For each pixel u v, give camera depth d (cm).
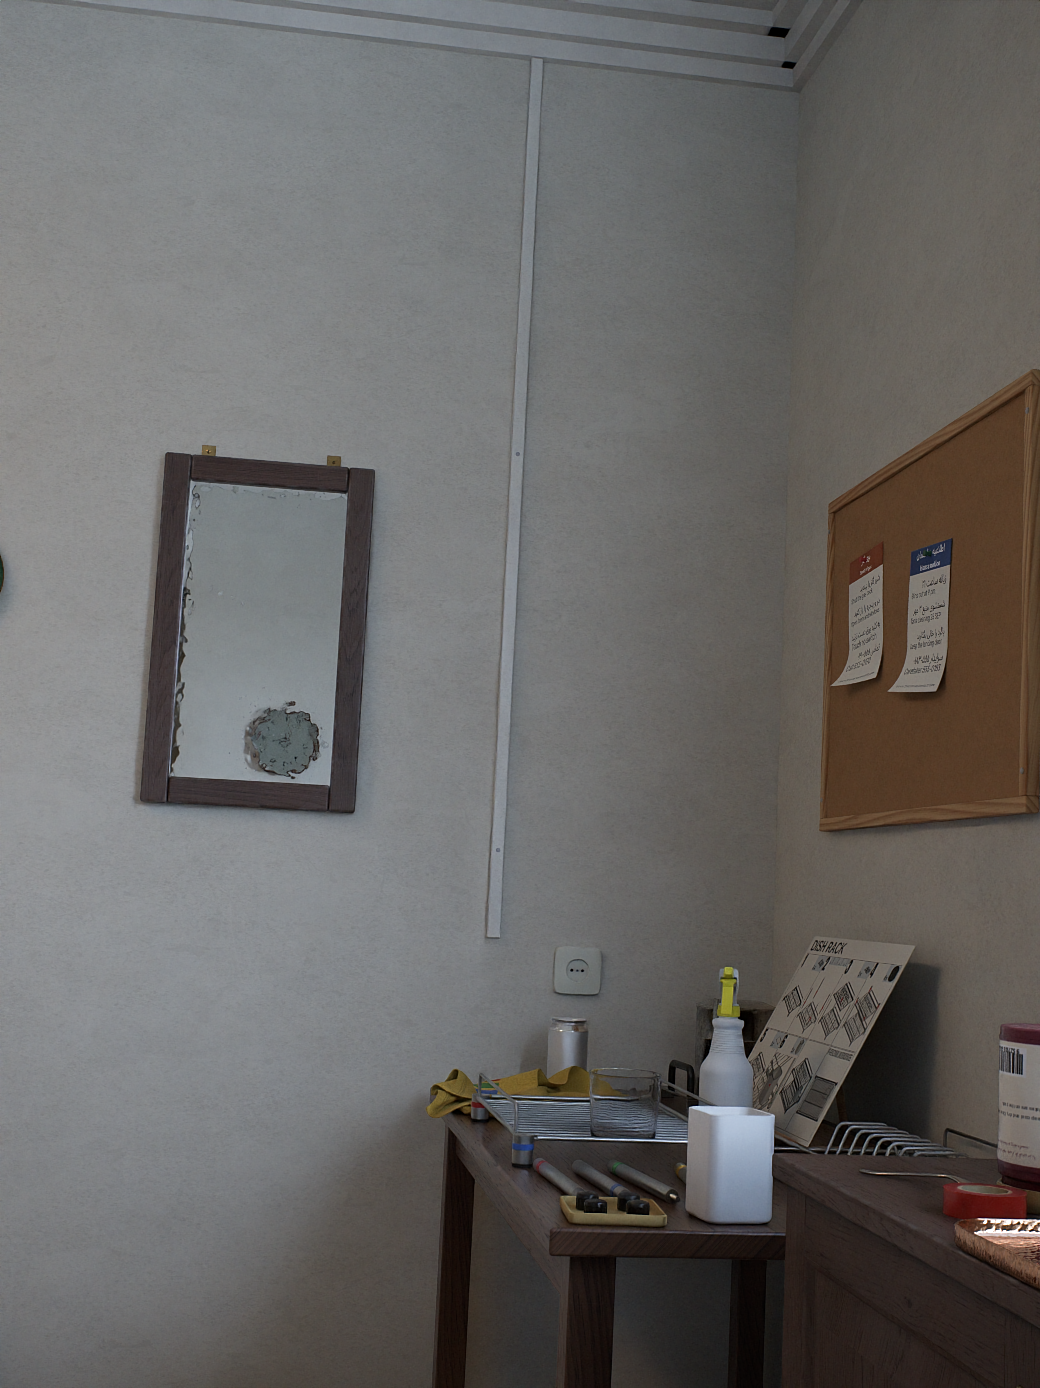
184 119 304.8
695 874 304.1
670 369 313.5
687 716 307.0
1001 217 226.4
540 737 302.6
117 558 294.8
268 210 305.4
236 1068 288.8
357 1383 286.3
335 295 305.6
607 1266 173.4
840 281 291.5
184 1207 285.1
